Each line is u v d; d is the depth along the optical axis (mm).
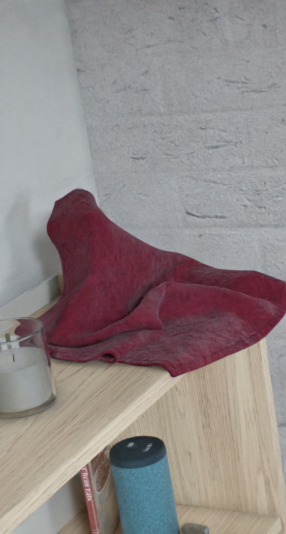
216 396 1678
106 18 1769
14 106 1685
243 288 1587
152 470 1578
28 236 1717
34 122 1727
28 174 1716
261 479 1687
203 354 1458
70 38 1807
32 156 1724
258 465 1682
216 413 1687
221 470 1715
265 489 1689
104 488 1688
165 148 1793
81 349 1490
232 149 1741
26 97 1710
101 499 1669
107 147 1840
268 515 1699
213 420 1693
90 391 1385
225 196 1771
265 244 1766
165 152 1795
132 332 1493
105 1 1764
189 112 1757
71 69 1810
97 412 1325
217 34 1694
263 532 1657
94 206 1552
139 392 1361
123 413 1316
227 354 1483
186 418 1714
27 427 1316
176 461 1748
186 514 1737
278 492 1681
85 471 1626
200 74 1726
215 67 1712
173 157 1791
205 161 1768
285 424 1850
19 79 1695
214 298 1564
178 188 1806
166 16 1723
